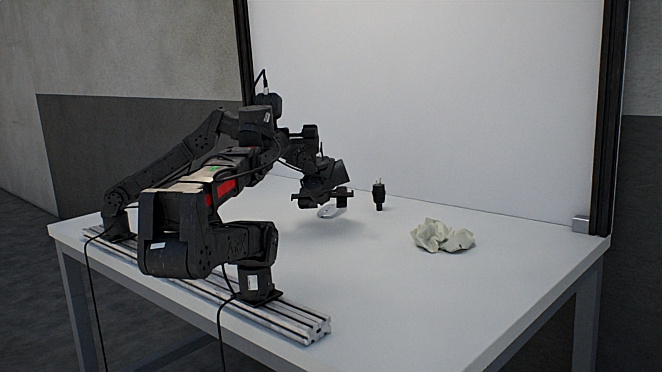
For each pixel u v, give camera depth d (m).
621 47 1.130
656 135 1.190
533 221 1.374
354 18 1.649
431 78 1.505
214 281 1.041
